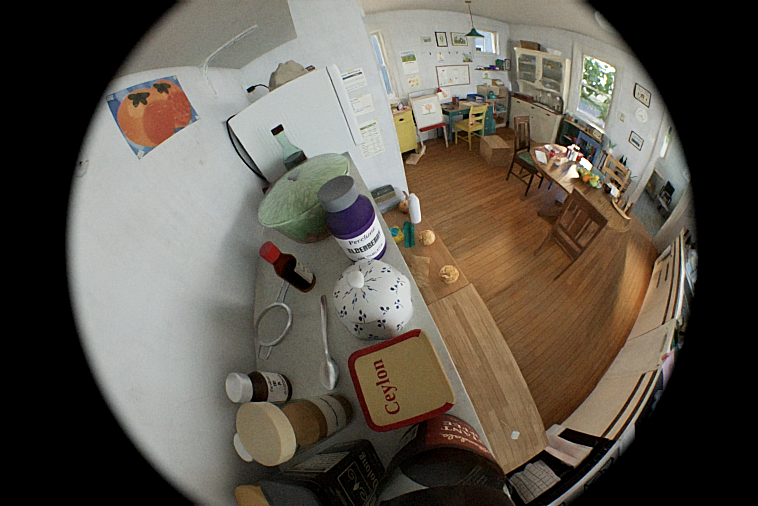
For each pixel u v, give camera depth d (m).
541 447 0.248
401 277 0.202
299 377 0.203
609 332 0.780
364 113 0.823
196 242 0.200
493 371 0.553
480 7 0.966
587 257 1.323
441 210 2.296
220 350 0.172
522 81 2.210
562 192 1.921
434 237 0.934
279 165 0.470
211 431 0.077
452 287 0.815
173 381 0.075
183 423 0.051
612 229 0.754
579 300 1.149
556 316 1.190
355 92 0.723
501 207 2.080
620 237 1.170
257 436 0.062
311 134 0.441
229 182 0.328
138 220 0.091
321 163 0.311
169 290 0.126
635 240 0.983
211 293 0.202
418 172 2.886
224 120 0.326
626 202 0.648
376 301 0.165
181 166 0.179
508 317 1.376
